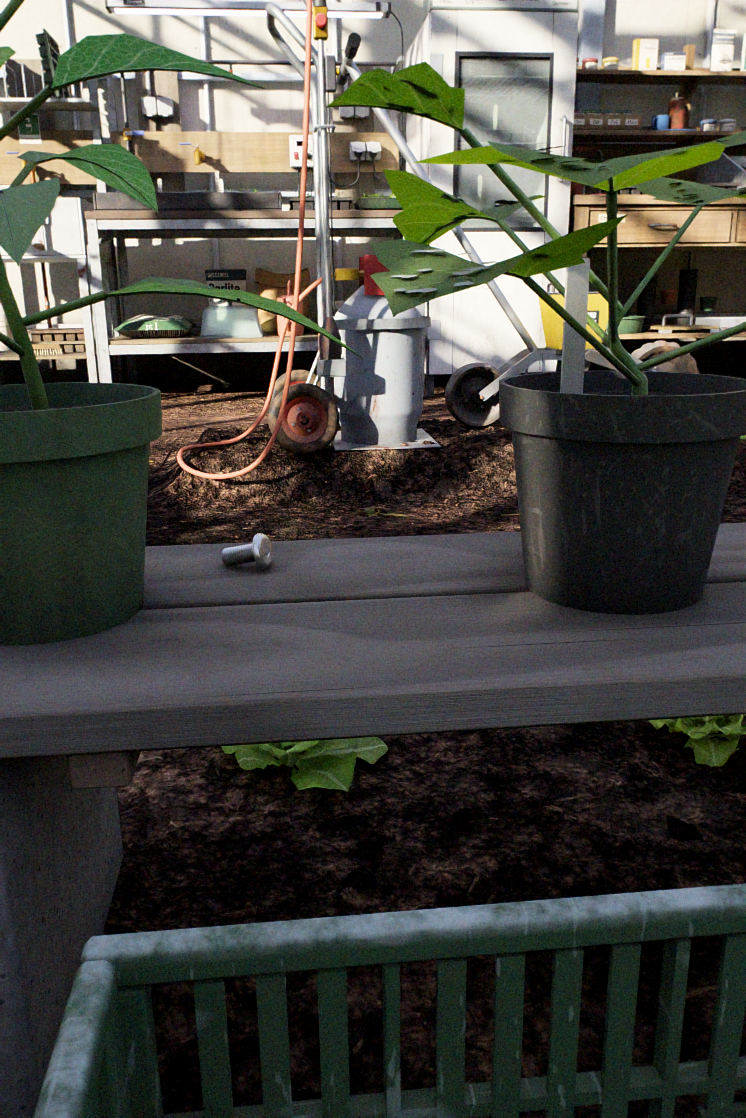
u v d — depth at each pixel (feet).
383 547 1.861
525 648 1.332
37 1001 1.354
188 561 1.782
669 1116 1.105
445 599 1.545
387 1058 1.036
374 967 1.710
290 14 12.637
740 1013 1.072
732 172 13.734
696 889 1.043
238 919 1.852
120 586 1.429
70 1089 0.790
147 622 1.456
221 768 2.447
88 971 0.929
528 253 1.099
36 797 1.394
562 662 1.280
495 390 8.108
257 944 0.974
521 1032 1.046
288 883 1.979
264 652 1.329
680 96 14.854
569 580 1.479
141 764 2.467
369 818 2.200
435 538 1.923
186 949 0.968
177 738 1.184
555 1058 1.062
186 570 1.725
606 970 1.712
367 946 0.986
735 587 1.588
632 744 2.543
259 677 1.244
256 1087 1.479
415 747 2.559
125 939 0.975
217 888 1.964
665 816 2.194
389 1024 1.023
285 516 6.438
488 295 13.012
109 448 1.307
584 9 14.451
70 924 1.567
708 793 2.276
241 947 0.972
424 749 2.541
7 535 1.296
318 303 7.735
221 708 1.179
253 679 1.238
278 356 7.477
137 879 1.995
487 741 2.584
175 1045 1.550
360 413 7.316
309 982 1.679
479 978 1.705
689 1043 1.544
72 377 15.300
